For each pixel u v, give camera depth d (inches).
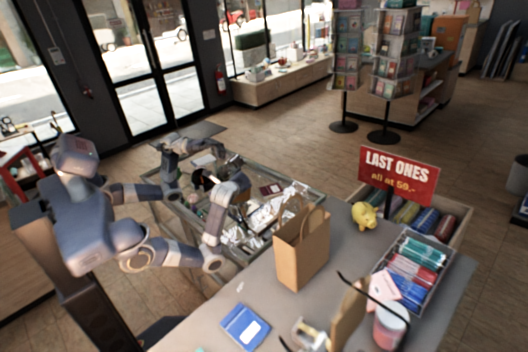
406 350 33.71
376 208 47.59
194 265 41.16
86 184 36.70
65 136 35.19
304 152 144.86
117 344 45.86
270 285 42.76
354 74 142.18
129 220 33.89
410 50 123.13
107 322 43.16
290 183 64.92
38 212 33.72
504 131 142.49
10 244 74.07
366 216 47.73
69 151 31.76
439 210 65.87
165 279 88.56
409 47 122.49
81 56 138.68
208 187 80.07
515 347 63.87
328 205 56.38
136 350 49.03
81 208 35.31
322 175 126.54
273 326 37.62
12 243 74.31
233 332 37.02
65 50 133.62
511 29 182.71
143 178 72.32
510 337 65.64
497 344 64.72
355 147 143.97
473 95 183.87
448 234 59.62
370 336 35.40
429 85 156.00
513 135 138.53
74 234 31.42
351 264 44.43
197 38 177.15
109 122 157.26
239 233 75.43
